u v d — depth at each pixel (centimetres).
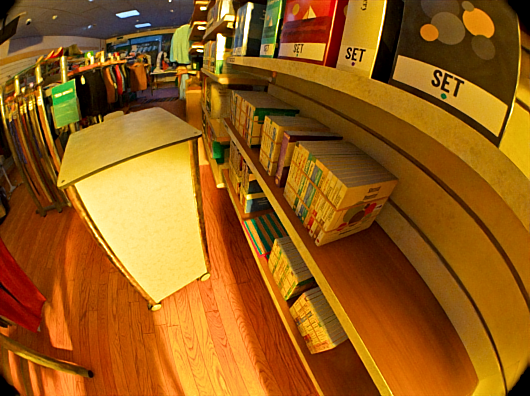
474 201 17.0
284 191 39.7
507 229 10.9
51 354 34.0
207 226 137.4
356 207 27.6
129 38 534.4
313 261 28.8
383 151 33.8
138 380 51.0
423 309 21.5
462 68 6.4
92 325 63.8
